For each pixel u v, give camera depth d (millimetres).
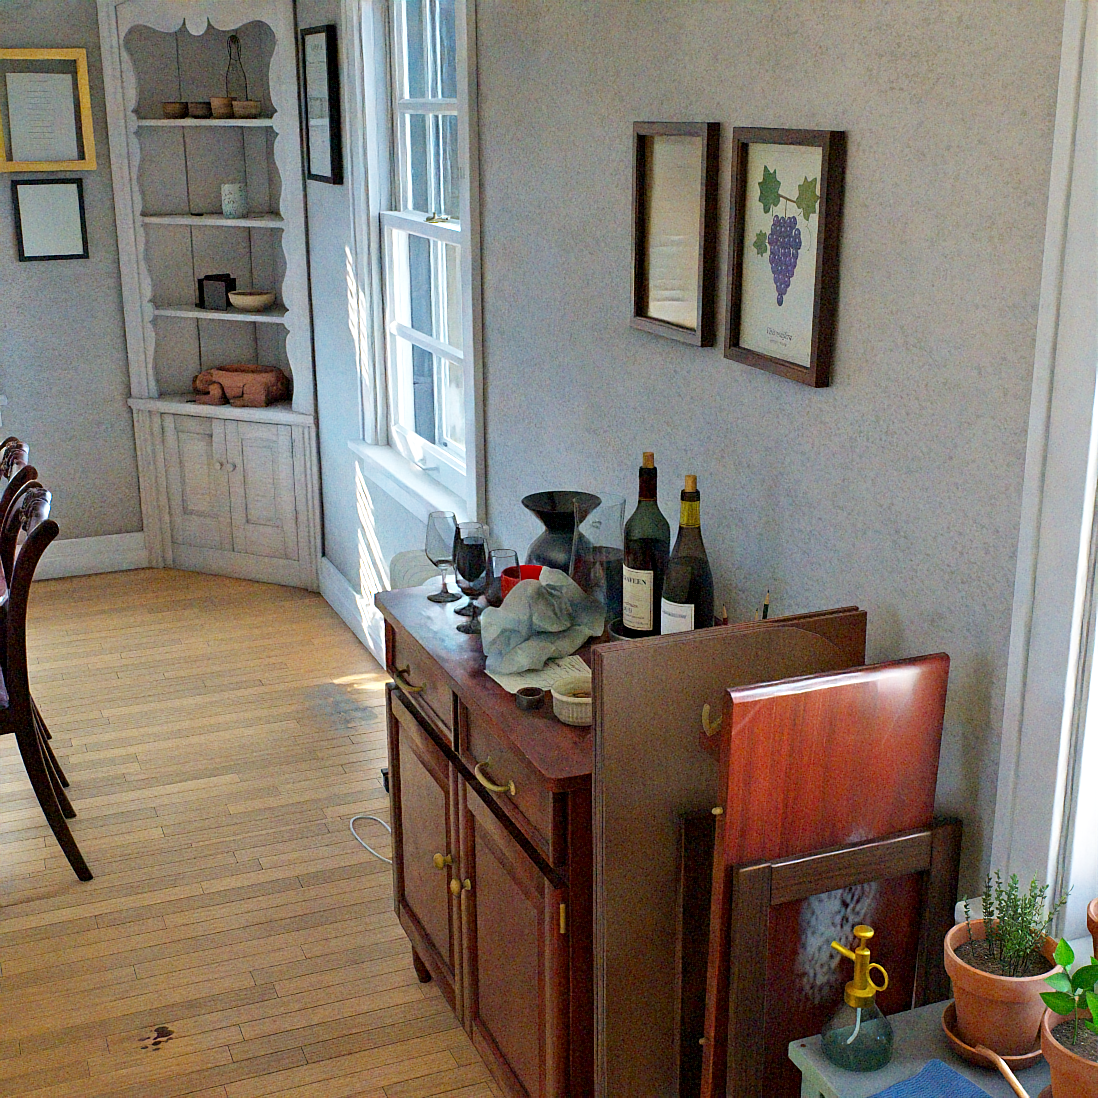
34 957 3067
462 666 2402
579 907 2093
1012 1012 1668
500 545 3554
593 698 1928
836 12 2039
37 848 3513
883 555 2086
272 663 4647
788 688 1772
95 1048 2772
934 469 1955
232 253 5432
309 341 5040
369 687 4452
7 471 3681
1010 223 1763
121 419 5455
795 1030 1954
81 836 3568
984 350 1834
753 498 2405
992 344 1819
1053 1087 1571
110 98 5123
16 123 5051
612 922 1987
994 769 1912
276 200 5264
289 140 4869
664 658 1917
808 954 1919
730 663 1957
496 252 3351
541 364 3180
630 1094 2069
